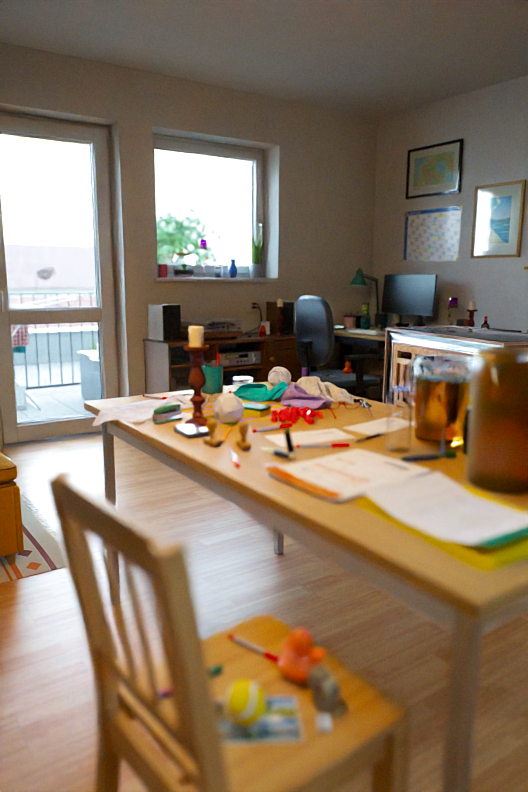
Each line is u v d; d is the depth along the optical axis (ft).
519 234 14.602
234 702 3.196
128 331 14.718
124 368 15.025
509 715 5.471
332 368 18.548
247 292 16.424
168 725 2.822
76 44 12.366
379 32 11.679
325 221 17.512
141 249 14.573
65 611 7.126
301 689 3.555
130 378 14.938
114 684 3.494
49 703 5.593
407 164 17.171
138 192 14.312
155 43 12.290
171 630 2.385
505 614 3.105
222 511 10.182
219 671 3.669
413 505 3.709
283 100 16.104
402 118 17.241
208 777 2.572
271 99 15.898
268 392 7.039
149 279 14.807
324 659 3.835
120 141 13.889
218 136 15.280
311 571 8.125
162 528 9.483
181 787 2.951
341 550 3.676
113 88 13.617
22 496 10.789
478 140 15.330
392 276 17.069
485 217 15.352
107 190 14.341
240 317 16.426
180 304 15.374
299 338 14.472
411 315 17.711
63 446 14.003
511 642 6.566
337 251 17.933
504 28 11.460
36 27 11.528
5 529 8.002
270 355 15.325
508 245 14.910
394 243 17.963
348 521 3.558
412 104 16.531
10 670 6.057
